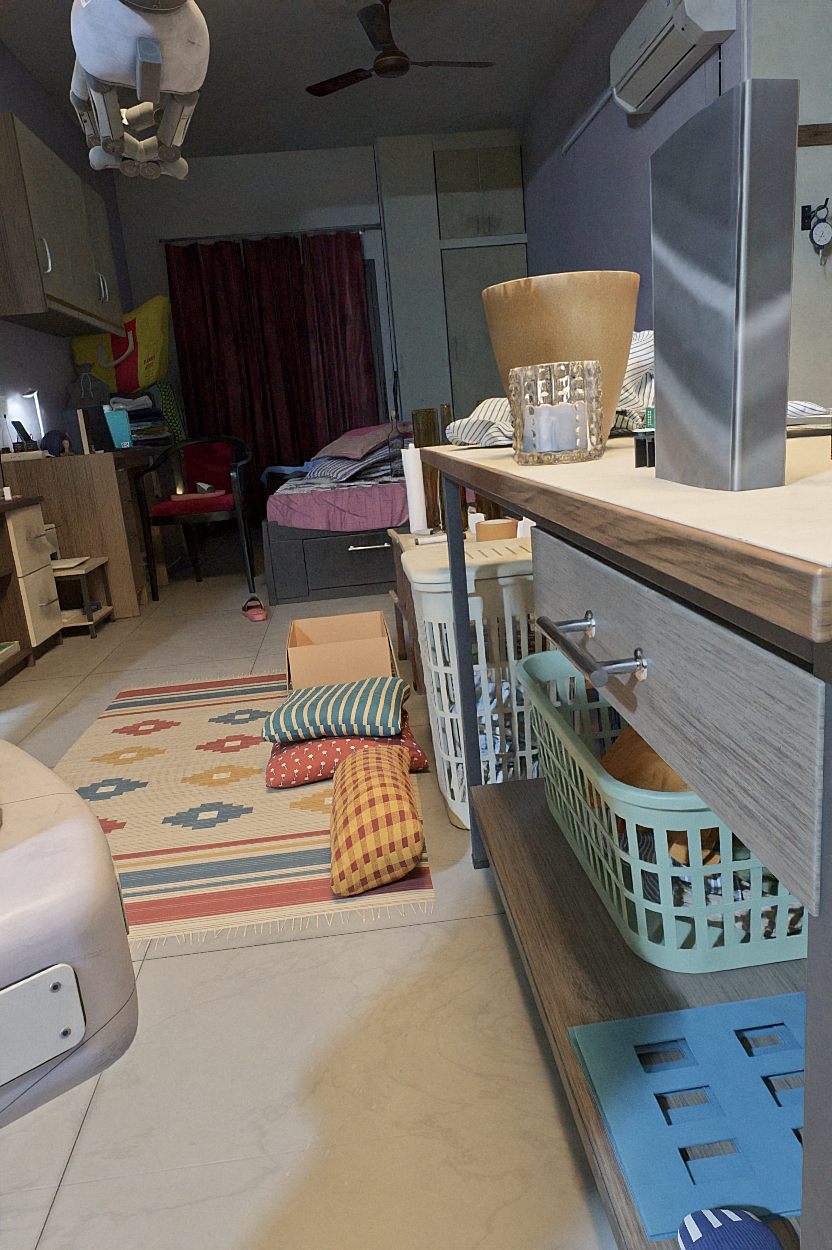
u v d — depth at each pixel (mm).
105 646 3439
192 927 1403
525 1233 832
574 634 599
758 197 372
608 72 4641
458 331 7012
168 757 2160
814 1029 311
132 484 4617
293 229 6899
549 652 1385
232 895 1486
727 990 909
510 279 6956
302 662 2268
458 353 7052
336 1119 990
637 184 4395
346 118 6157
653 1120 733
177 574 5115
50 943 288
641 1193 674
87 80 593
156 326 5110
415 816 1404
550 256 6248
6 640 3188
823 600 223
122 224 6779
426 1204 873
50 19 4356
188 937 1379
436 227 6815
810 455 566
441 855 1565
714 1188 673
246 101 5672
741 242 377
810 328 3382
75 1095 1063
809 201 3272
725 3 3197
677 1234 647
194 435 7065
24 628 3183
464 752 1474
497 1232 836
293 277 6857
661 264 463
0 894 292
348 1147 950
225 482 4579
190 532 4655
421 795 1821
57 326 4502
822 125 3196
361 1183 904
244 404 7034
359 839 1408
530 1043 1082
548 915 1073
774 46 3136
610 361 776
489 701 1731
